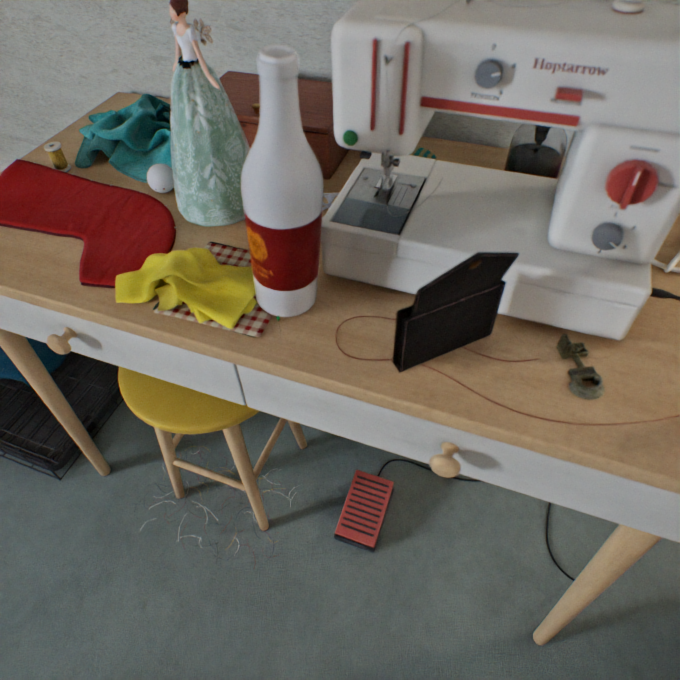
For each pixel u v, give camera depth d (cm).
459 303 52.0
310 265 57.0
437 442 58.6
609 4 47.1
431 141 88.9
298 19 85.7
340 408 61.0
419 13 47.5
